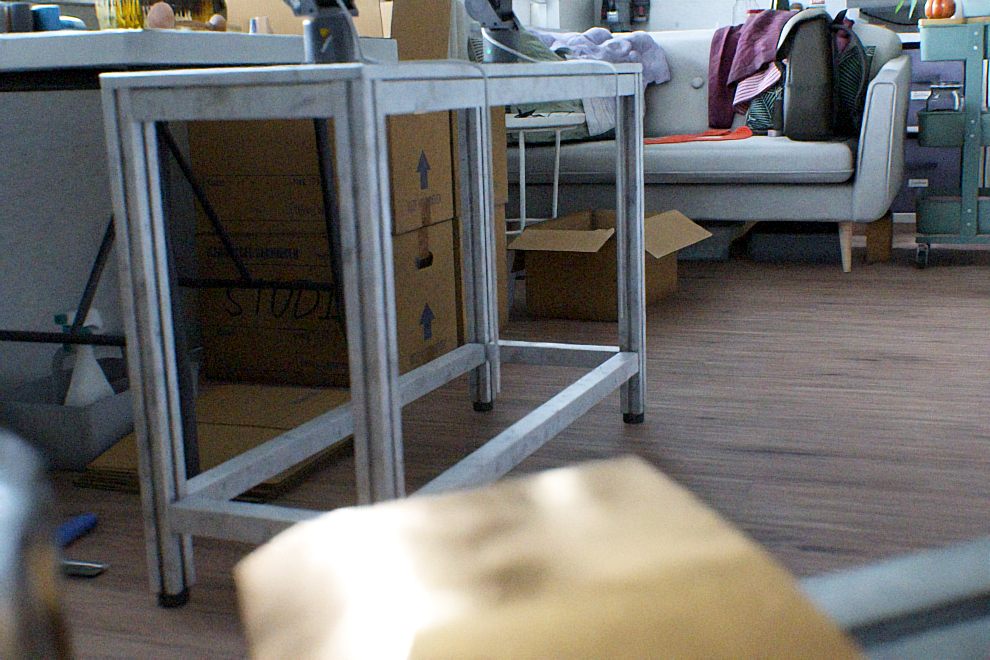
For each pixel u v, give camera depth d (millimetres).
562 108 3998
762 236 4167
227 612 1527
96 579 1644
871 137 3656
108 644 1449
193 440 1867
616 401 2456
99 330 2547
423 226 2670
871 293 3538
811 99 3712
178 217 2789
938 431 2183
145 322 1469
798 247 4137
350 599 499
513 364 2804
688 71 4366
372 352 1356
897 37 4217
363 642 463
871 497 1860
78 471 2116
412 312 2644
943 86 3888
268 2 2503
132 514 1892
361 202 1324
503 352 2366
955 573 592
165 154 2417
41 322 2385
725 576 471
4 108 2274
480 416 2379
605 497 558
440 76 1458
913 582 587
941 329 3025
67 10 2423
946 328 3035
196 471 1865
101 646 1444
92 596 1589
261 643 524
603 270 3233
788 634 451
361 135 1309
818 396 2443
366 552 525
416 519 557
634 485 569
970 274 3803
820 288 3646
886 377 2575
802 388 2509
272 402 2277
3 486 479
